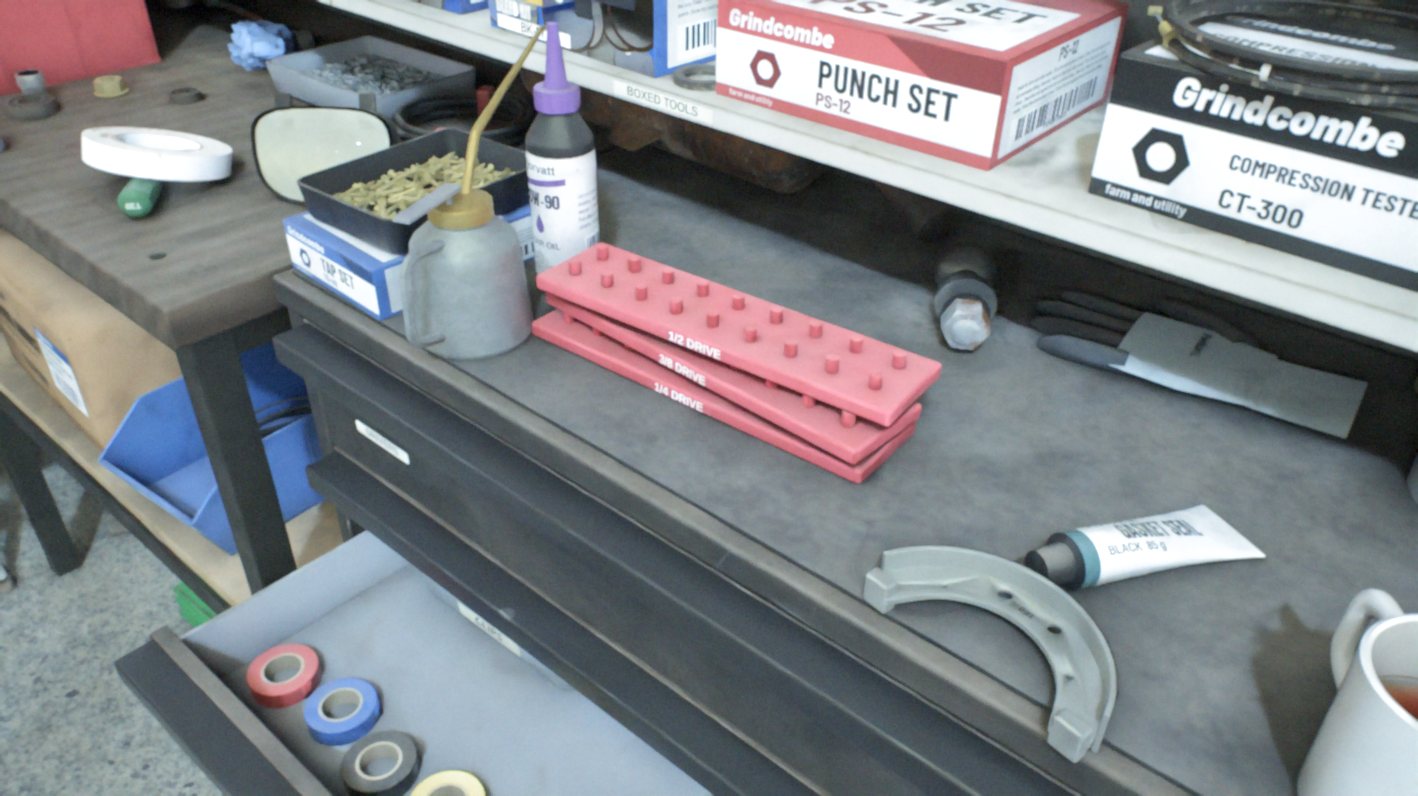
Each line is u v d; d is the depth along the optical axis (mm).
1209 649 570
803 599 608
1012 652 565
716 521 655
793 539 636
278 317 990
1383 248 583
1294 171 598
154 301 891
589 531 697
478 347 790
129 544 1988
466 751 919
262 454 1030
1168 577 615
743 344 715
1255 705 539
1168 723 528
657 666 764
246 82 1370
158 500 1258
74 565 1926
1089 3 799
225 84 1361
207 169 1060
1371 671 437
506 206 901
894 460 703
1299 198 602
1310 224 604
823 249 965
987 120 701
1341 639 516
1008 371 798
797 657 610
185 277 927
